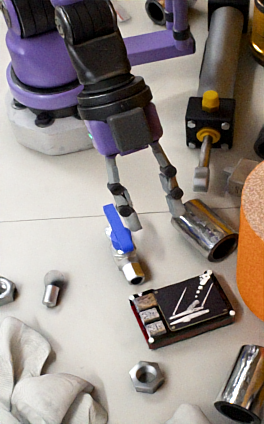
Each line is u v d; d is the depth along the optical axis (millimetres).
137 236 832
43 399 654
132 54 916
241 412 676
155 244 822
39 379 670
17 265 819
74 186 891
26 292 793
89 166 911
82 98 627
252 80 993
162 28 1087
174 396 700
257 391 651
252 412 640
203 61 972
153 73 1020
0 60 1068
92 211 862
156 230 835
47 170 913
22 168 918
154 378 699
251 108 957
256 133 926
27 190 893
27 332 740
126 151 649
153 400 699
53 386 665
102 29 610
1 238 846
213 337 739
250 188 672
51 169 913
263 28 956
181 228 797
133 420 687
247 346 684
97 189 885
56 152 921
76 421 671
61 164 918
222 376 710
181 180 883
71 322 764
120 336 748
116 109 616
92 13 600
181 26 882
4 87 1027
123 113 614
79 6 600
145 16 1111
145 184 884
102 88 622
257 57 1008
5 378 707
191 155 909
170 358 727
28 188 895
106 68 619
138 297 750
